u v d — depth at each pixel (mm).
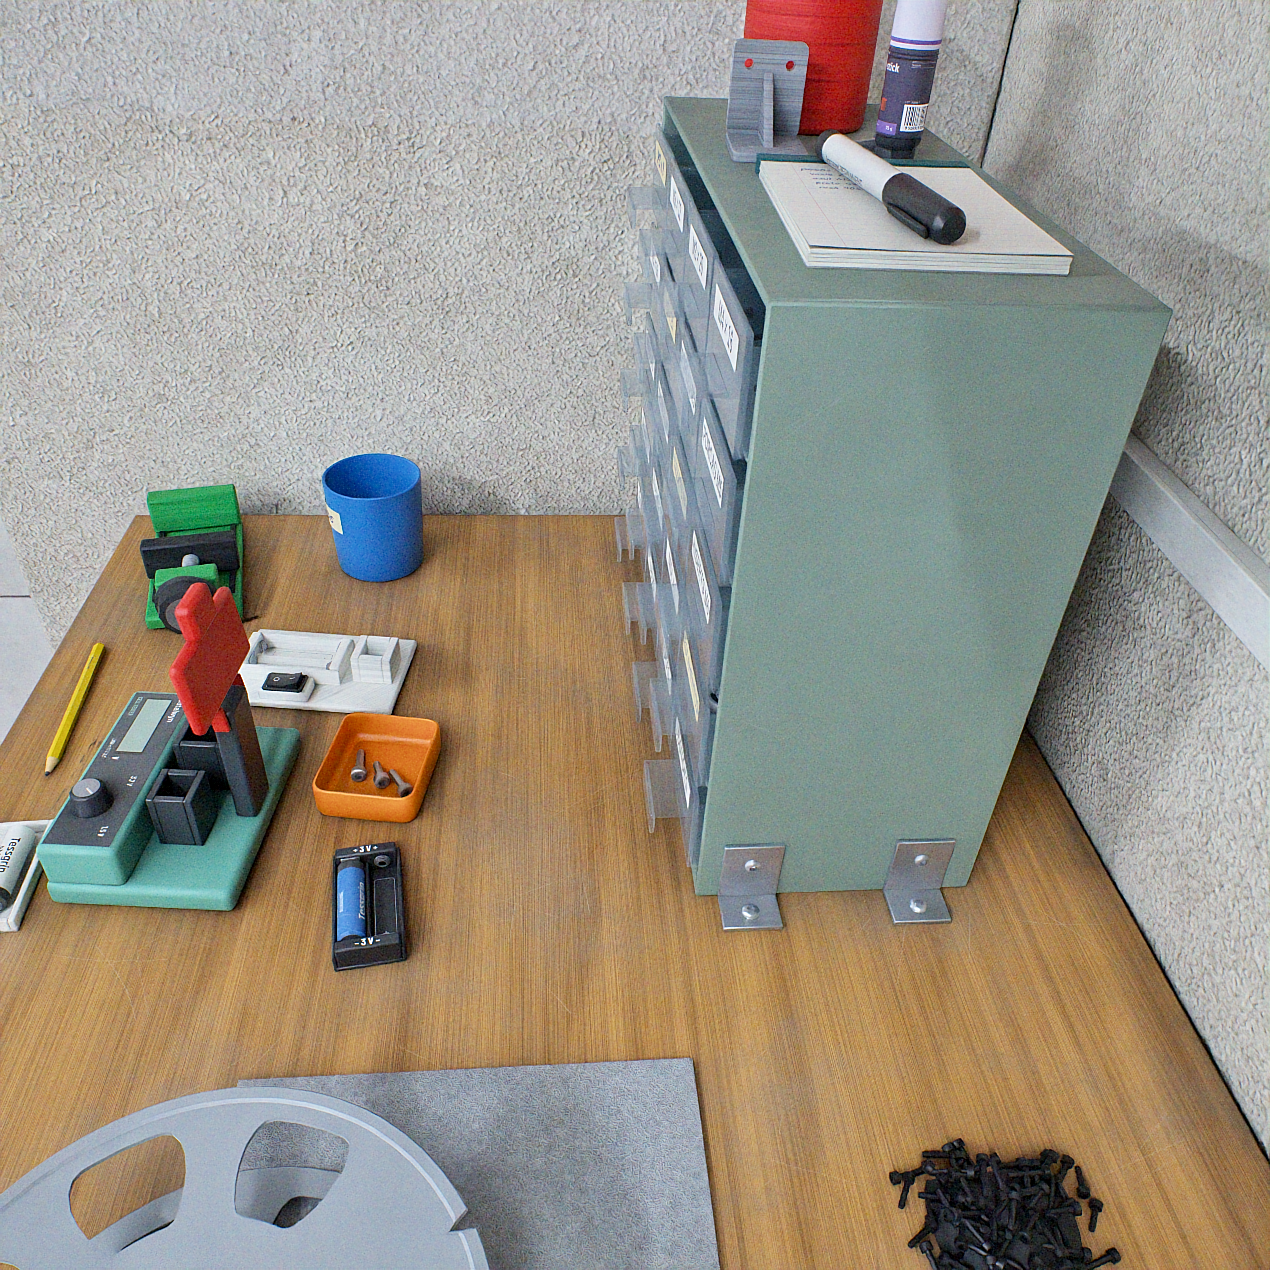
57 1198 370
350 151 729
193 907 546
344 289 786
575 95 719
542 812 620
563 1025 509
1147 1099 493
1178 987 545
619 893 575
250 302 786
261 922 549
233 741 546
